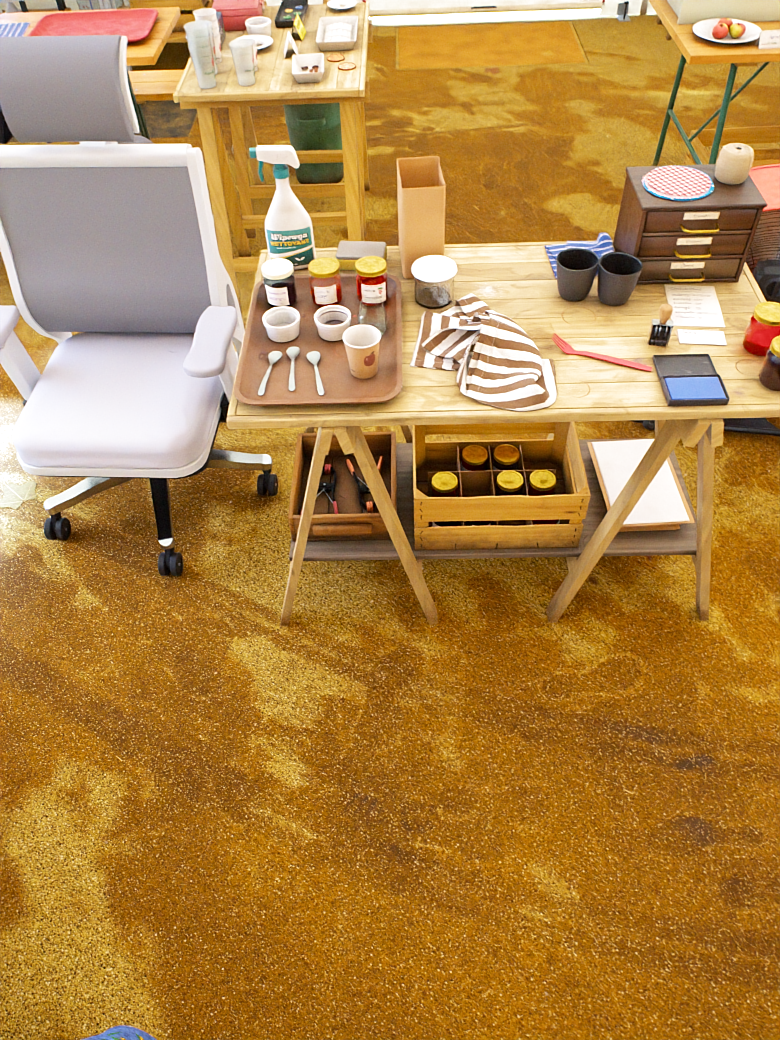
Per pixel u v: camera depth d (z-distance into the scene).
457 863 1.681
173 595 2.162
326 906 1.634
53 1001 1.538
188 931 1.612
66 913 1.641
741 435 2.496
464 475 2.036
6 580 2.214
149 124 4.151
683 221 1.616
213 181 2.741
